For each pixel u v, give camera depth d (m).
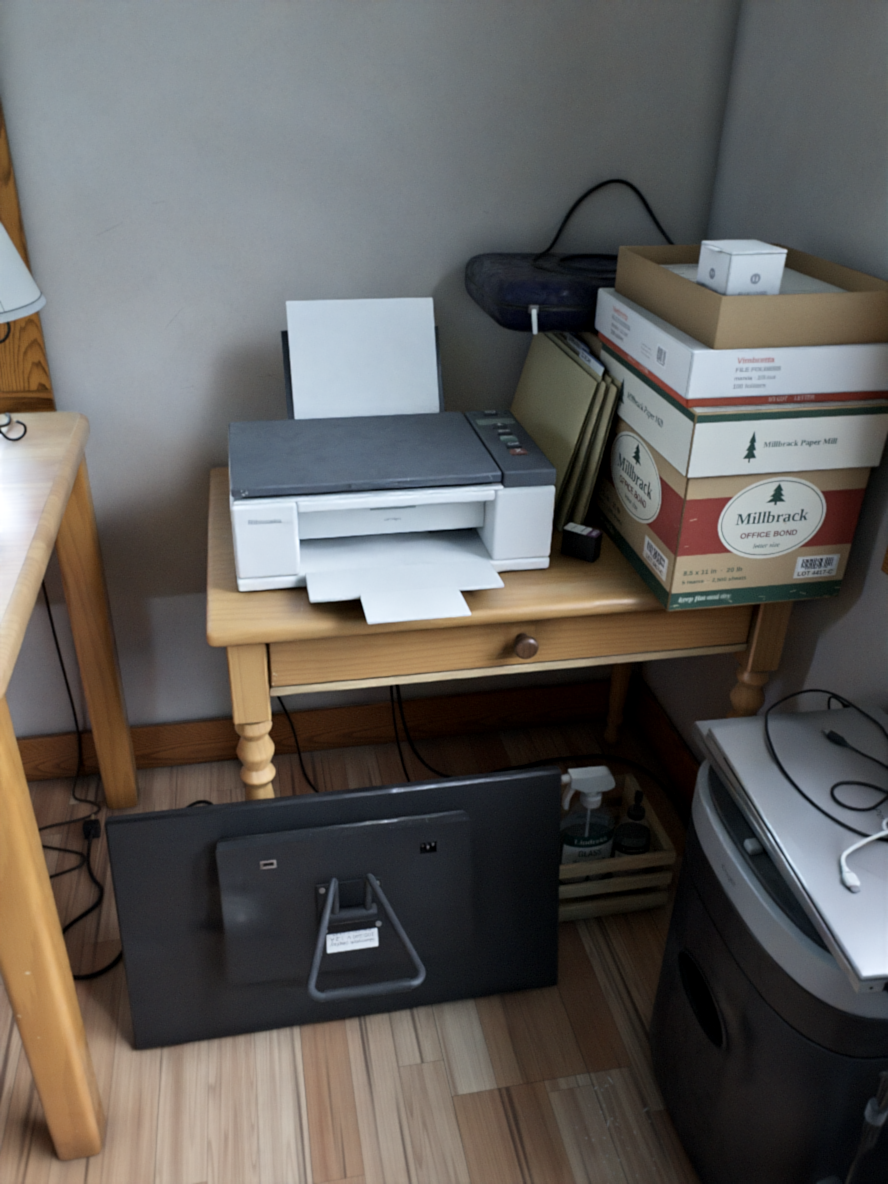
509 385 1.669
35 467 1.294
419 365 1.448
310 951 1.330
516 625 1.261
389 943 1.351
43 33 1.300
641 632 1.306
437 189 1.491
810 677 1.403
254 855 1.271
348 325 1.424
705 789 1.135
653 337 1.155
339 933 1.327
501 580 1.273
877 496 1.220
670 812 1.817
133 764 1.782
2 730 0.925
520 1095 1.321
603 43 1.436
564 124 1.481
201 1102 1.304
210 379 1.566
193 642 1.796
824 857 0.972
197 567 1.724
